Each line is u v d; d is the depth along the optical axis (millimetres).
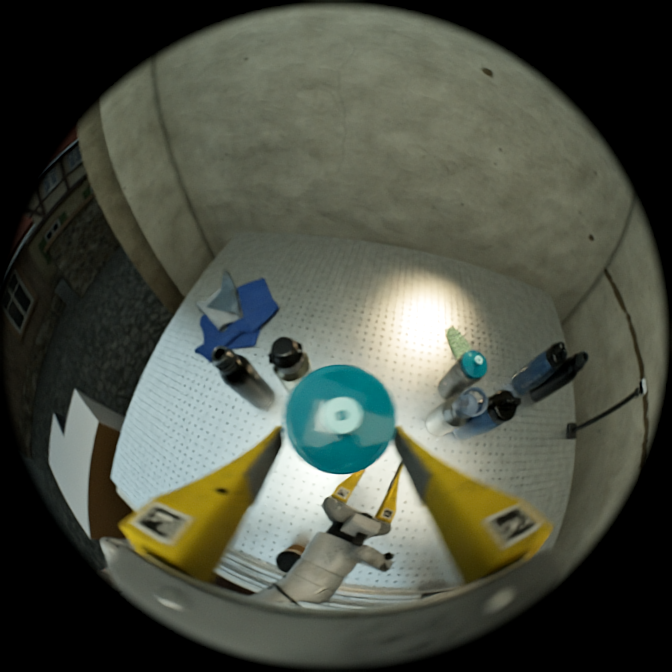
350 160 789
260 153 808
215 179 950
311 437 126
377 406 134
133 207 713
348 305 766
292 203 1047
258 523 428
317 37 238
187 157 808
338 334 711
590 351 740
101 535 254
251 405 612
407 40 193
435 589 275
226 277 829
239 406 601
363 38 229
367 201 954
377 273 841
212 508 53
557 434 459
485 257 991
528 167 496
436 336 689
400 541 390
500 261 970
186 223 1154
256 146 774
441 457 501
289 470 509
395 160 739
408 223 995
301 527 430
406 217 970
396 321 725
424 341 682
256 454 100
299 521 436
